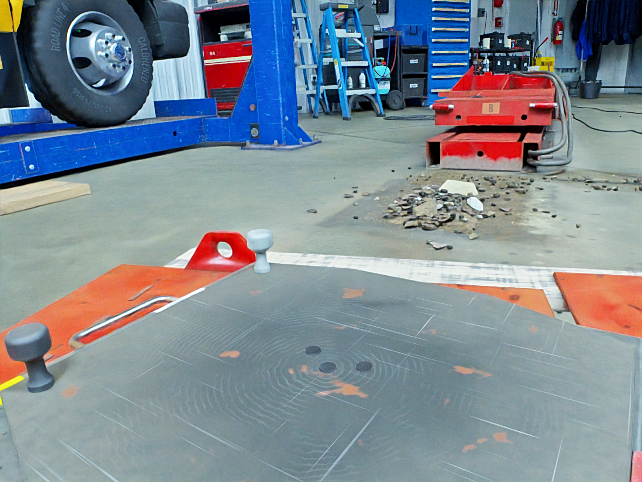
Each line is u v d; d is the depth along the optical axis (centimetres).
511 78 295.7
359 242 106.8
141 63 273.4
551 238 103.0
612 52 837.5
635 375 29.3
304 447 23.4
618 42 761.3
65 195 167.9
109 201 161.8
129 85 268.7
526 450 22.4
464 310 36.5
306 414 25.8
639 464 21.1
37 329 28.1
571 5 804.4
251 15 259.6
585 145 235.0
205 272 56.7
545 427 23.8
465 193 140.2
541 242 100.8
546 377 27.8
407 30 593.4
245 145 302.1
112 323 42.4
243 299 40.5
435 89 643.9
